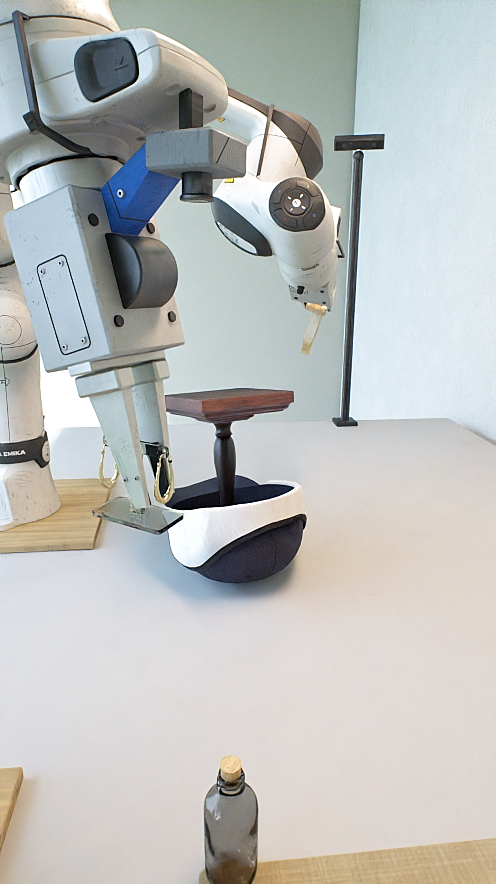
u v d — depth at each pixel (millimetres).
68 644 717
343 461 1379
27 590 834
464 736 579
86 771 538
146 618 769
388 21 2364
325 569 893
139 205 298
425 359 2075
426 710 612
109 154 299
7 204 913
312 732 583
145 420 346
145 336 314
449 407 1891
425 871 447
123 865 454
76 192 282
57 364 307
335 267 878
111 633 738
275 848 468
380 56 2470
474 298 1709
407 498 1163
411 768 542
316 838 476
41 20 268
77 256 285
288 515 798
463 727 590
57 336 302
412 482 1248
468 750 562
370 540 987
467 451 1455
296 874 444
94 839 475
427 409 2068
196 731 584
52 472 1302
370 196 2649
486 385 1651
